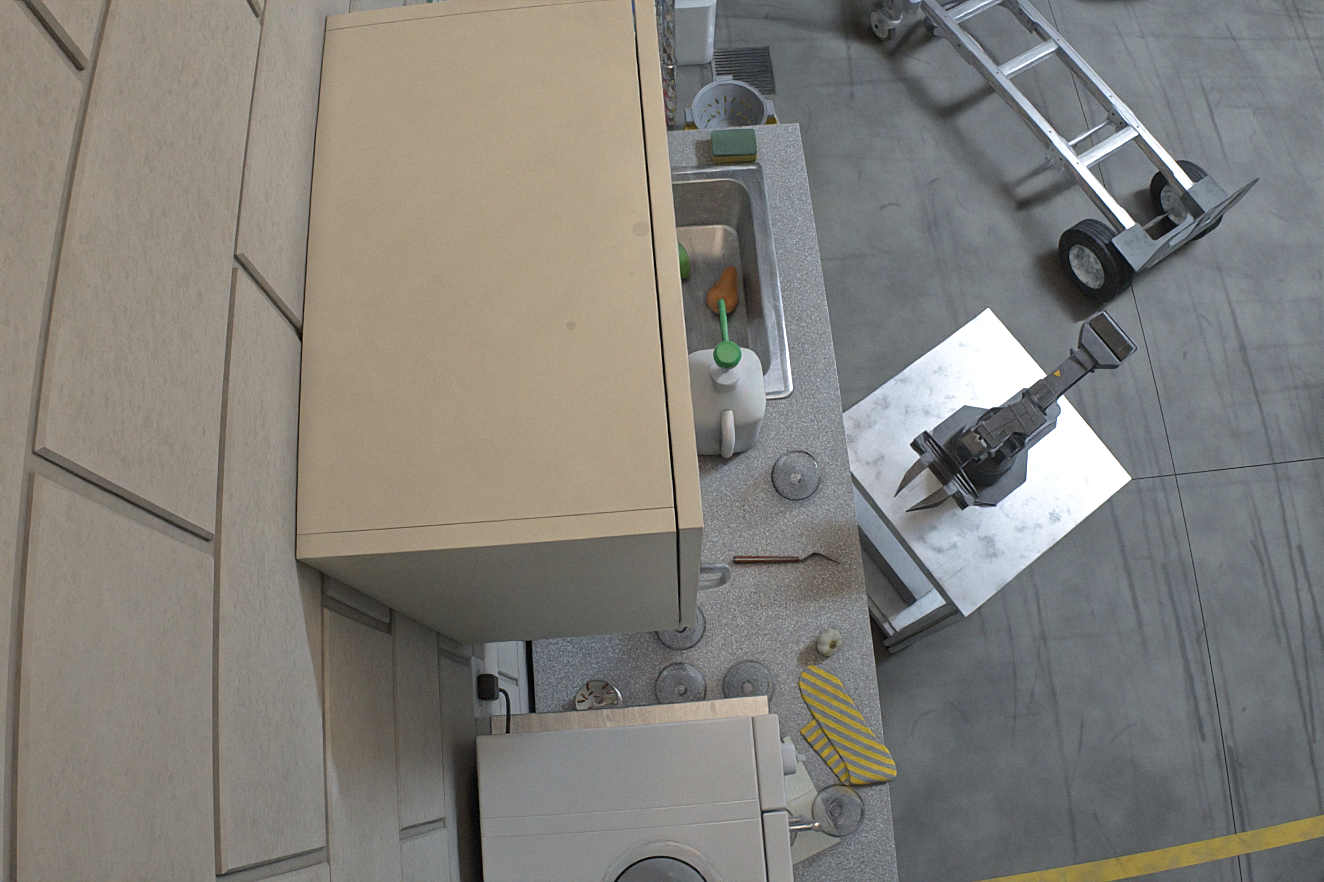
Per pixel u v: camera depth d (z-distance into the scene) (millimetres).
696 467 748
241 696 602
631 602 1045
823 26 3369
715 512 1921
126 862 439
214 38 626
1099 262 2858
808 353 2018
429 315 786
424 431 757
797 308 2048
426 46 868
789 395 1988
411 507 739
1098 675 2688
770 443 1961
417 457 751
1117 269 2824
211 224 618
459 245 805
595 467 747
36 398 421
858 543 1899
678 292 792
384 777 888
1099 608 2747
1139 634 2720
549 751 1159
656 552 800
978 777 2611
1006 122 3244
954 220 3129
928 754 2634
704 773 1150
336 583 817
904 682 2696
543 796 1143
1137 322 3016
